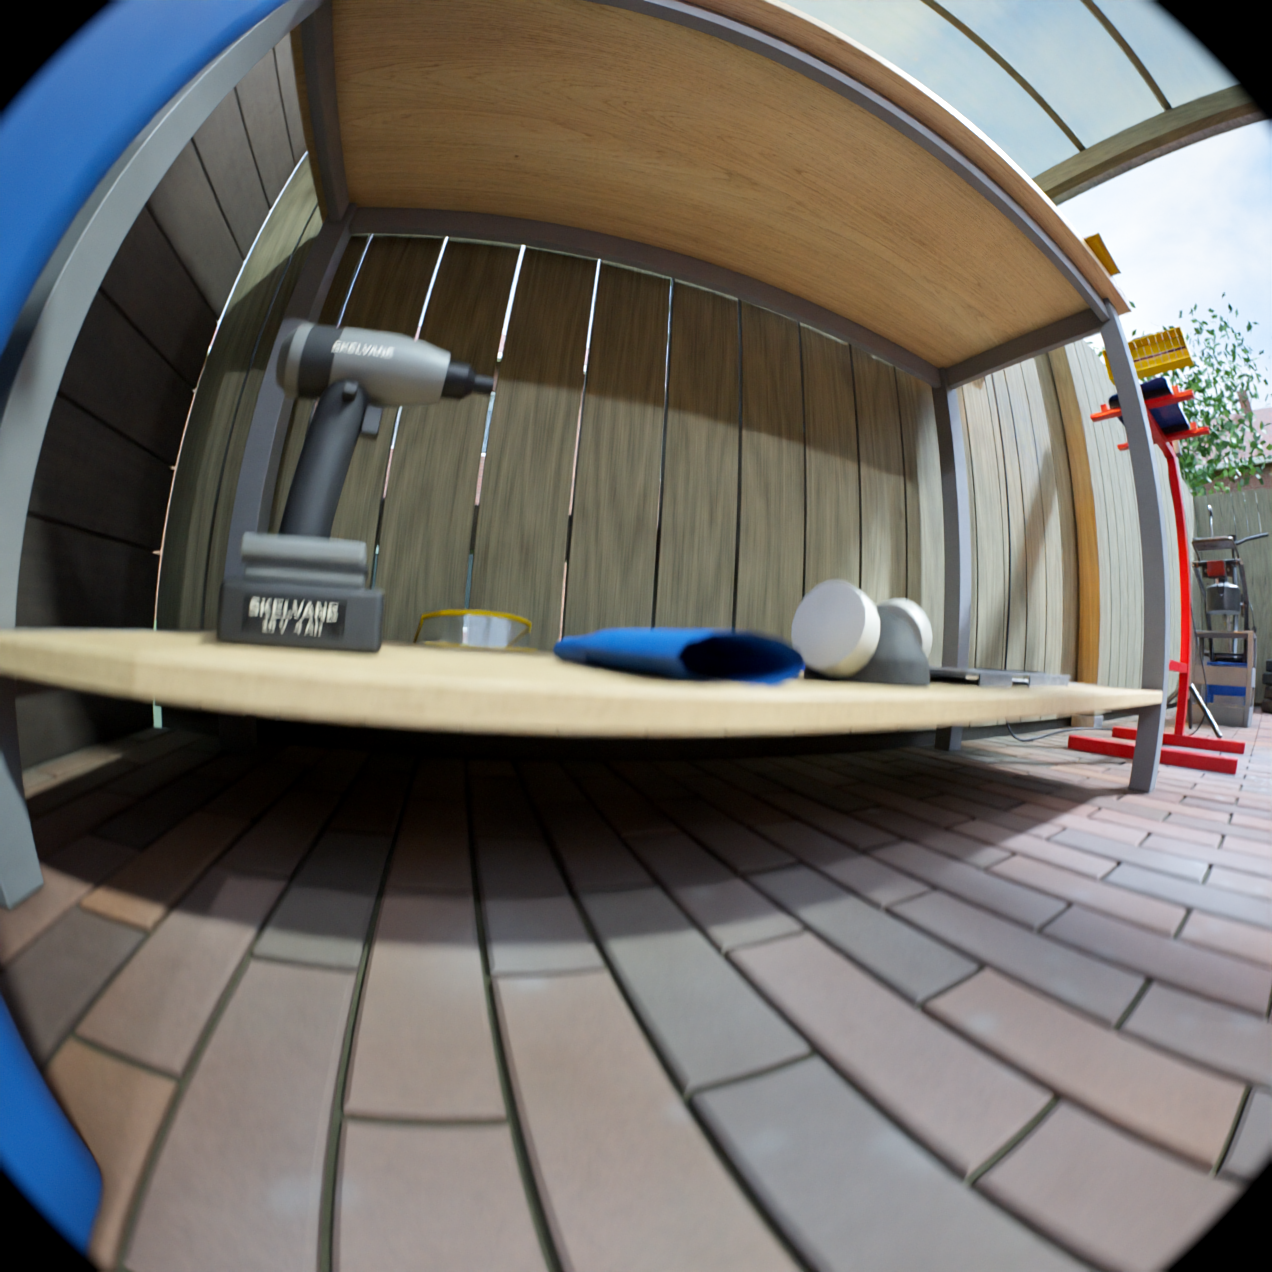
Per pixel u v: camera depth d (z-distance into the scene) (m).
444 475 0.717
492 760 0.730
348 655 0.288
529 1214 0.090
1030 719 1.210
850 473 0.955
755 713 0.236
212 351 0.569
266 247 0.578
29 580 0.263
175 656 0.161
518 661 0.391
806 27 0.249
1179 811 0.394
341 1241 0.056
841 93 0.317
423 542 0.710
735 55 0.316
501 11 0.245
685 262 0.750
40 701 0.288
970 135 0.332
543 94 0.394
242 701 0.165
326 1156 0.092
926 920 0.292
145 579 0.524
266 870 0.287
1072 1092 0.099
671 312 0.834
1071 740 0.916
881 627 0.373
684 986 0.239
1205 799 0.407
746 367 0.875
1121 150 0.605
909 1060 0.159
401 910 0.285
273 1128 0.091
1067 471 1.325
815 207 0.577
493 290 0.725
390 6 0.198
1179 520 0.829
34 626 0.278
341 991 0.189
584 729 0.210
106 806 0.275
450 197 0.587
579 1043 0.187
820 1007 0.213
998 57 0.592
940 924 0.283
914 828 0.494
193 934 0.184
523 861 0.396
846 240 0.638
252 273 0.576
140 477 0.468
